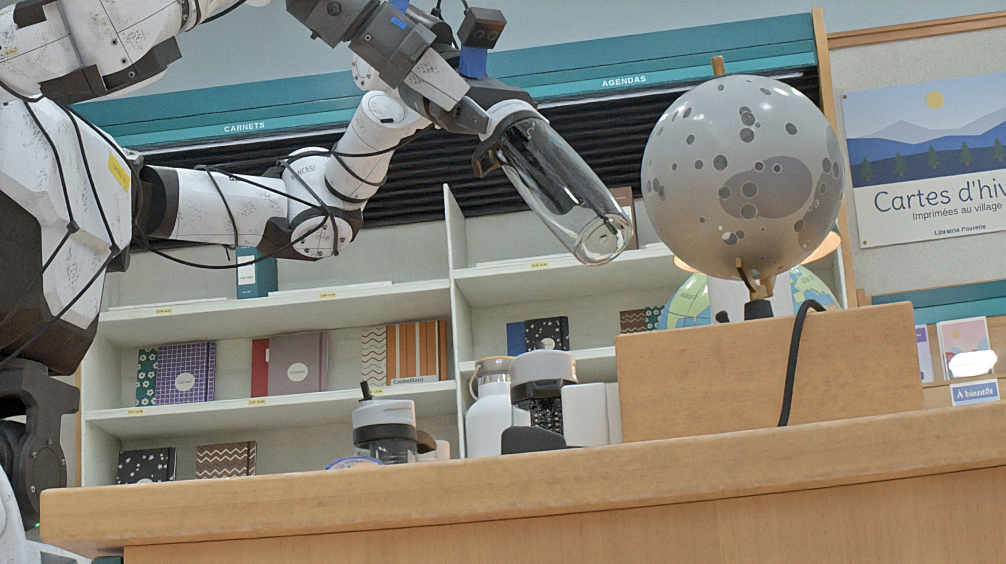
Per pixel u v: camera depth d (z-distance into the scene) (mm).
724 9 4859
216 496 1152
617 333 4624
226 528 1144
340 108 4603
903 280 4482
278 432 4774
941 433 1043
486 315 4733
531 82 4491
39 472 2111
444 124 2166
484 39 2207
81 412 4629
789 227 1496
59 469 2151
